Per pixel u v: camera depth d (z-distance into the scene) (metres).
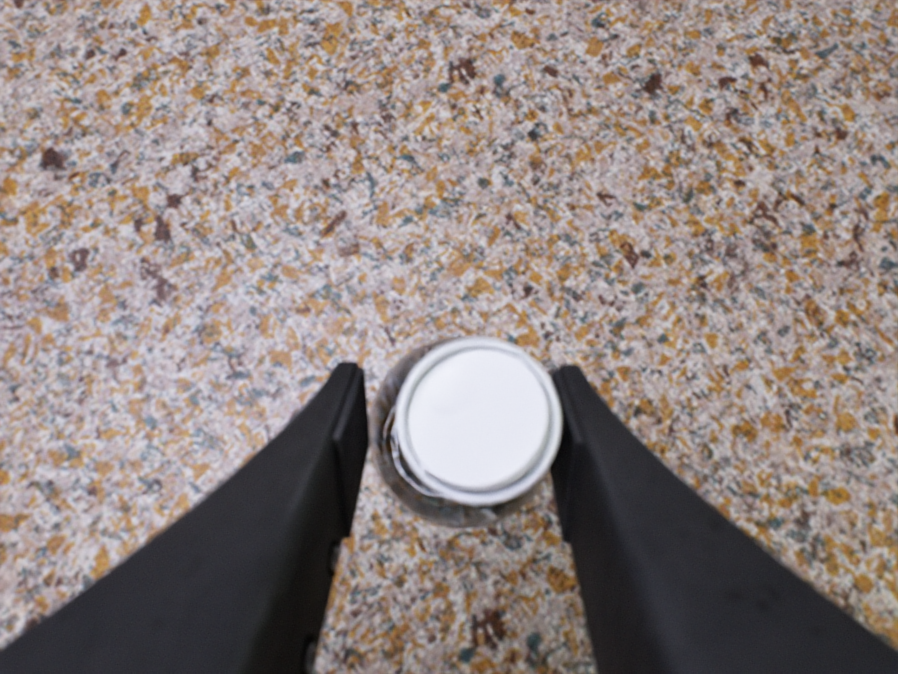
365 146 0.221
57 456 0.194
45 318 0.204
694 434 0.202
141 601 0.053
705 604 0.053
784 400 0.206
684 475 0.199
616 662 0.061
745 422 0.204
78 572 0.187
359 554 0.191
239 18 0.231
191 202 0.214
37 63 0.224
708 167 0.224
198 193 0.215
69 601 0.054
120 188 0.215
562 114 0.227
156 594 0.054
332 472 0.079
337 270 0.211
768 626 0.051
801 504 0.199
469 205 0.218
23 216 0.211
